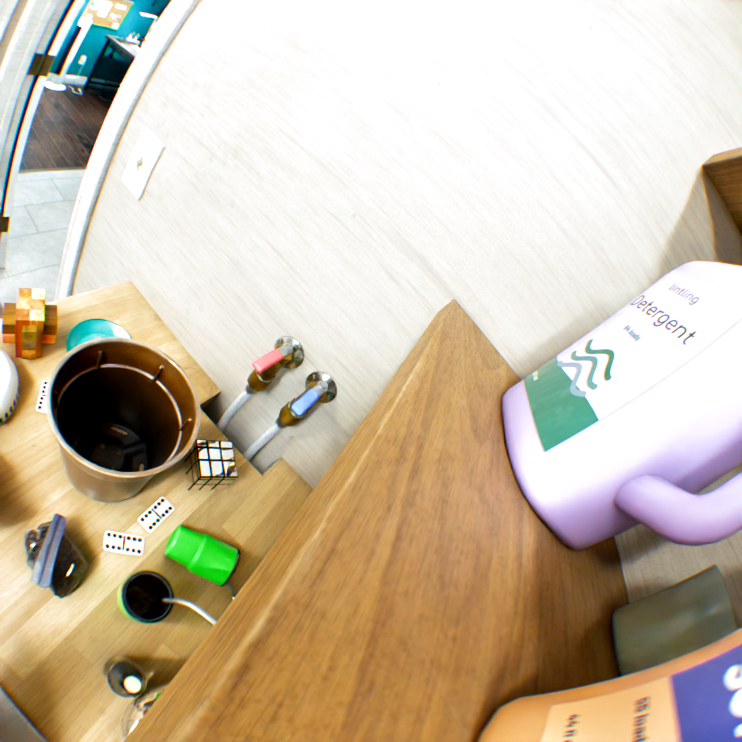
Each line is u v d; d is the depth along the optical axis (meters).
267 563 0.092
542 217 0.318
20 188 1.410
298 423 0.555
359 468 0.115
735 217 0.214
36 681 0.175
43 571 0.235
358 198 0.381
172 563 0.371
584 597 0.183
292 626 0.067
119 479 0.277
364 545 0.096
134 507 0.379
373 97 0.322
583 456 0.172
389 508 0.113
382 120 0.331
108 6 1.733
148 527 0.373
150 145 0.436
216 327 0.538
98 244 0.574
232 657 0.055
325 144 0.364
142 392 0.388
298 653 0.064
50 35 0.504
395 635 0.083
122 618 0.289
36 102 0.698
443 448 0.162
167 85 0.387
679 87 0.188
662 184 0.249
